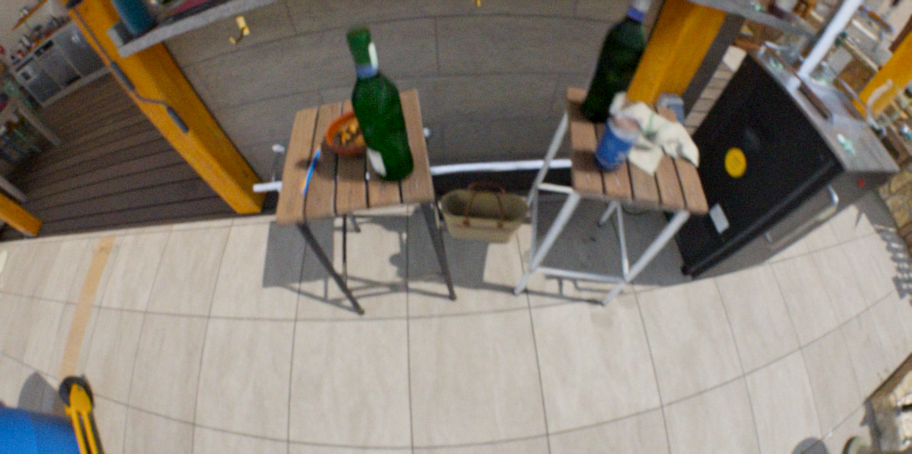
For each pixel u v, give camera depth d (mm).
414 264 1189
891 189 1225
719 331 995
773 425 761
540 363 990
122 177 1502
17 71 1873
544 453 832
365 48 360
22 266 1109
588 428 865
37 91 2251
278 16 716
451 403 928
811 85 552
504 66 956
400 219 1294
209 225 1289
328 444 845
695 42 711
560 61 943
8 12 1458
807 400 777
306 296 1119
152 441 758
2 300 947
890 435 506
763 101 635
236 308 1082
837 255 1120
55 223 1313
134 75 614
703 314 1039
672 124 611
